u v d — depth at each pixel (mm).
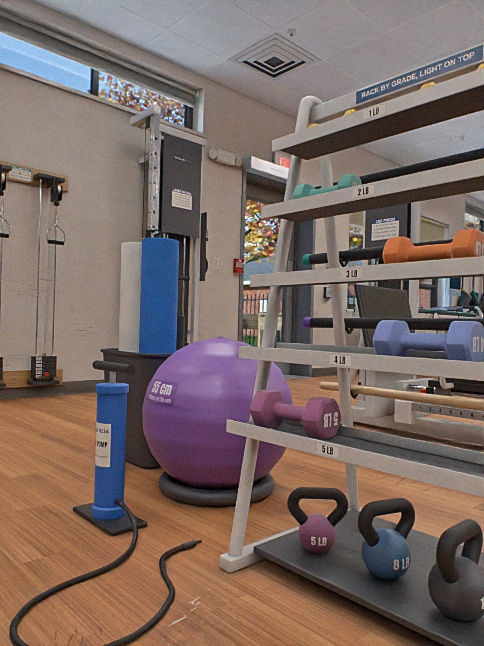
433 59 4411
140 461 1995
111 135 4198
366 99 1219
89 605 1019
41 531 1372
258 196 5720
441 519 1540
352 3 3684
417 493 1782
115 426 1438
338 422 1045
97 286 4136
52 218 3877
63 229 3937
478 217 9255
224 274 5049
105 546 1291
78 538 1334
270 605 1037
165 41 4245
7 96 3644
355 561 1144
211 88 4900
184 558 1236
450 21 3866
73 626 947
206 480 1585
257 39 4179
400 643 923
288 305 6086
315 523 1172
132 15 3900
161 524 1443
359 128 1105
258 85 4973
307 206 1113
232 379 1563
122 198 4275
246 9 3788
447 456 907
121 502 1422
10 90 3657
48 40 3943
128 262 2148
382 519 1404
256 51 4328
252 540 1351
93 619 971
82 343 4057
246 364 1616
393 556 1039
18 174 3682
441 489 1835
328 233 1414
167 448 1576
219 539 1352
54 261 3815
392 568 1038
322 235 6077
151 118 3861
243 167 5160
